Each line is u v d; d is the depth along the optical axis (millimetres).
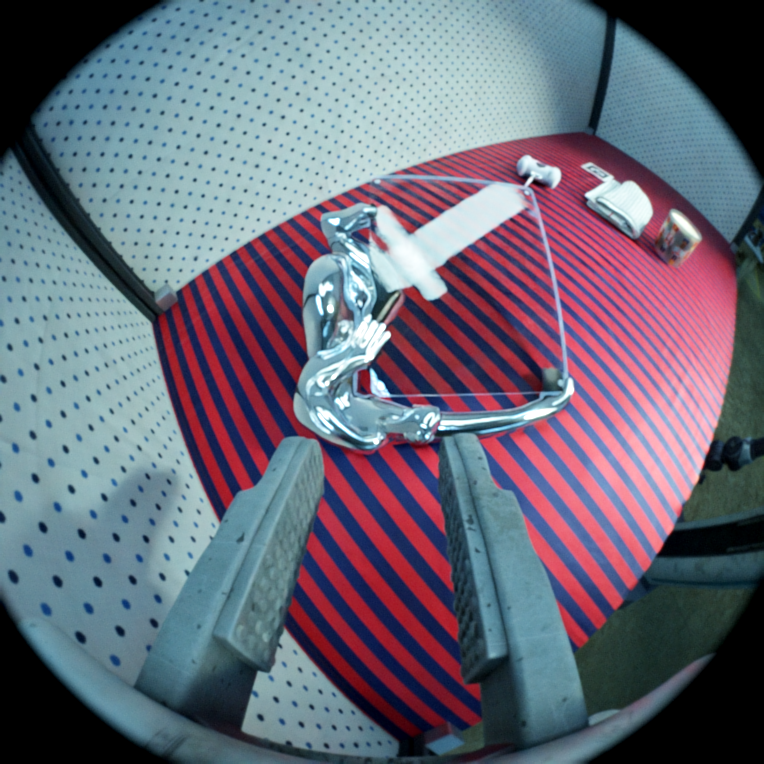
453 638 202
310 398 238
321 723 123
